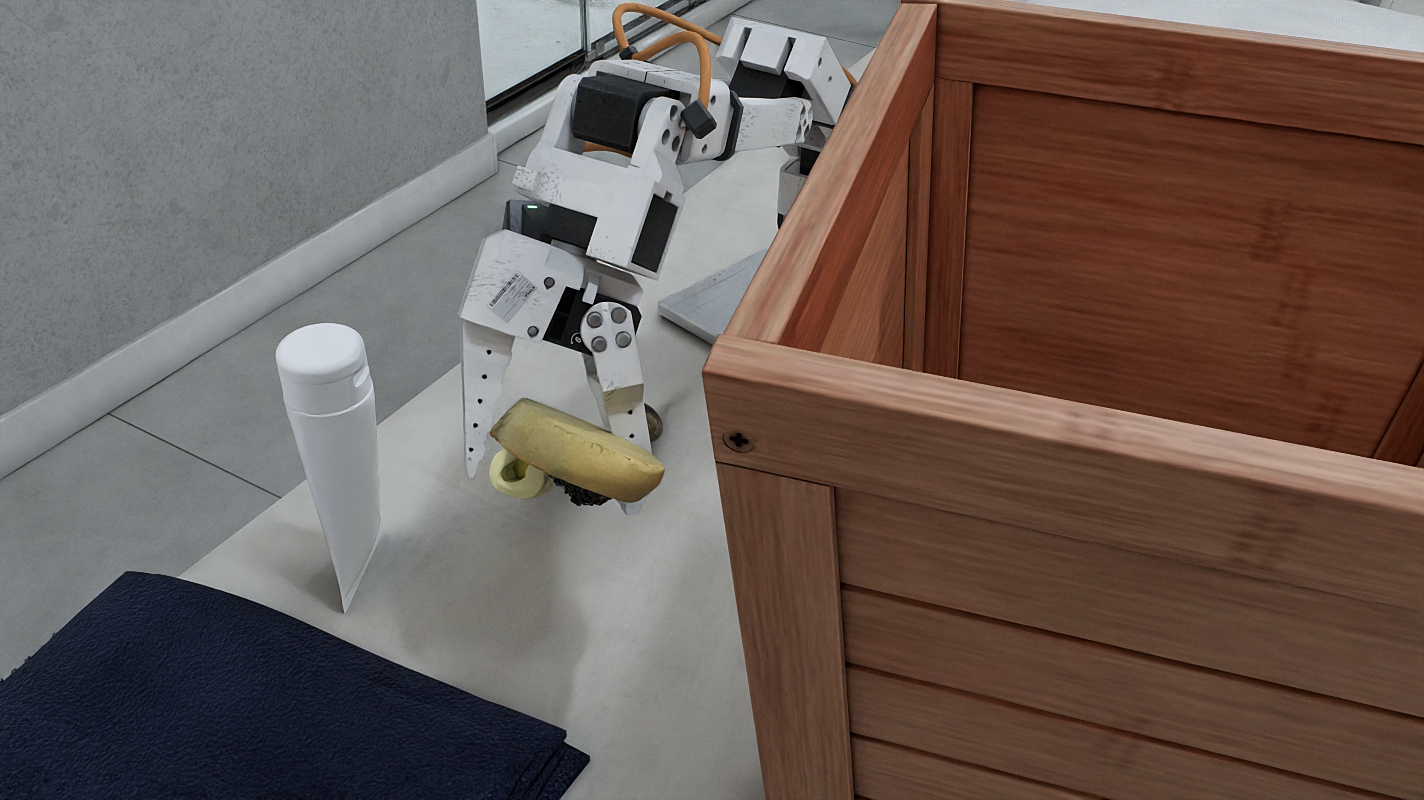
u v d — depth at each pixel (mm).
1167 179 454
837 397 262
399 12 2007
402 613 629
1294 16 1087
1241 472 245
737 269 873
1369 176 434
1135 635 288
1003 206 477
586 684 596
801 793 368
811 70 615
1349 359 467
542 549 667
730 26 632
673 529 681
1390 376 465
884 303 431
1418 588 249
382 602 635
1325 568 253
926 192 469
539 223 552
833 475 277
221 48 1735
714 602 639
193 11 1677
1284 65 421
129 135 1654
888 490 275
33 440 1667
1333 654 273
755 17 3007
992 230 483
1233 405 488
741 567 308
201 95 1731
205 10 1692
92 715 552
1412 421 467
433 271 2074
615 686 595
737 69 632
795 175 746
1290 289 461
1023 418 257
